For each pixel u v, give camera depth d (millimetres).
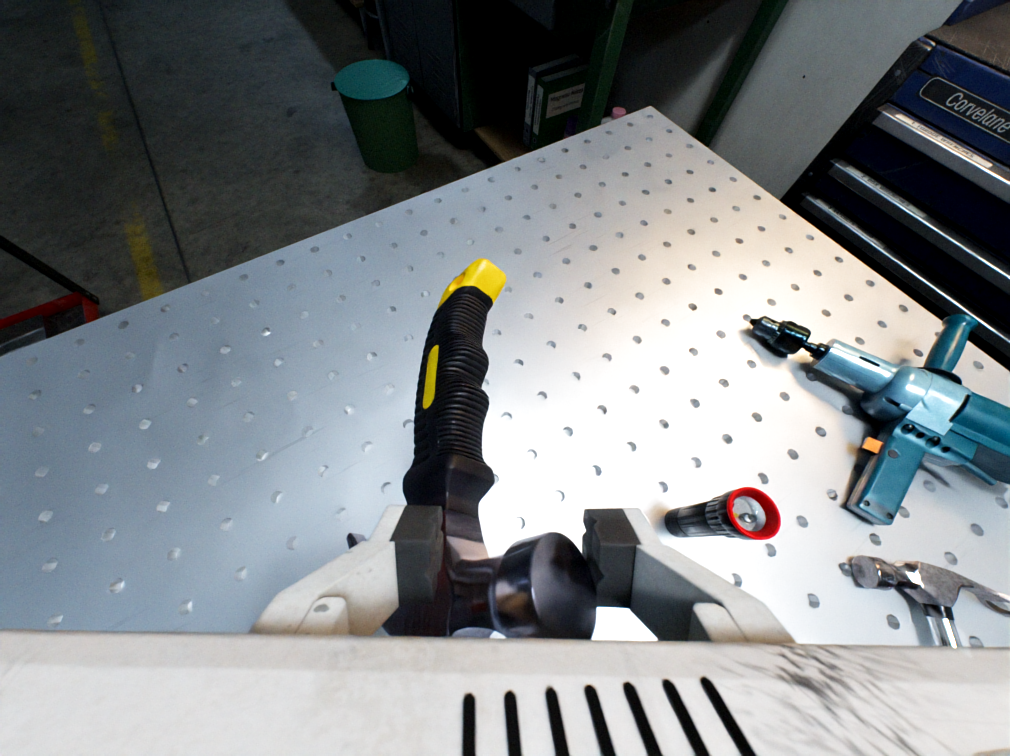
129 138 1870
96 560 351
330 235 541
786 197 792
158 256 1535
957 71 535
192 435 406
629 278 518
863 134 648
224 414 418
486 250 535
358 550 81
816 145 1184
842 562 367
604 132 666
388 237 542
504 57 1521
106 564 350
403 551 85
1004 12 580
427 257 527
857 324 491
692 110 1463
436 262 523
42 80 2080
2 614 331
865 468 393
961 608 349
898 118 591
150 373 438
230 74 2147
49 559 351
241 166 1794
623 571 85
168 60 2199
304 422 415
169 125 1924
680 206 584
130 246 1555
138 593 340
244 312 479
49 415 413
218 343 458
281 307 484
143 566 350
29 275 1477
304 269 512
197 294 490
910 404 384
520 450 407
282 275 507
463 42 1396
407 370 447
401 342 464
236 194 1707
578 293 504
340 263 518
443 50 1467
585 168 627
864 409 422
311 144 1879
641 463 403
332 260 521
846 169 673
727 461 406
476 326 171
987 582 359
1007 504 392
